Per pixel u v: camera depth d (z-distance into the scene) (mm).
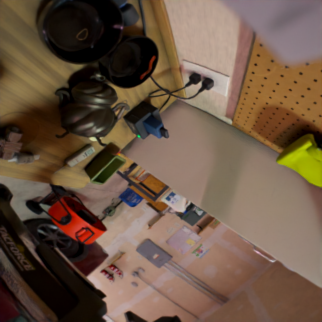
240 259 3020
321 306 1215
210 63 388
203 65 411
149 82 482
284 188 518
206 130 630
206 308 2823
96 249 2278
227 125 619
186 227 3423
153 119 514
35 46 219
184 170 606
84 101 296
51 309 89
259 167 555
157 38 373
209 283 2992
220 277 2988
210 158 599
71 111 303
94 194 2780
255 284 2642
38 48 225
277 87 298
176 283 3120
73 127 310
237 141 595
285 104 323
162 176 616
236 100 464
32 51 222
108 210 3555
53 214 1686
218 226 3310
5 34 175
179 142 638
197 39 334
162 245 3421
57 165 456
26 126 313
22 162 329
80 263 1767
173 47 393
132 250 3507
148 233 3551
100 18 233
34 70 248
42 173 433
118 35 249
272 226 493
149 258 3294
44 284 104
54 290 104
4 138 274
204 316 2768
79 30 235
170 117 674
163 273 3237
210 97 539
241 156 578
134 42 320
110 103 316
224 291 2875
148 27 331
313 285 1586
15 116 281
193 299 2942
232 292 2835
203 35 313
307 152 346
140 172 1984
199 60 401
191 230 3386
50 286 105
